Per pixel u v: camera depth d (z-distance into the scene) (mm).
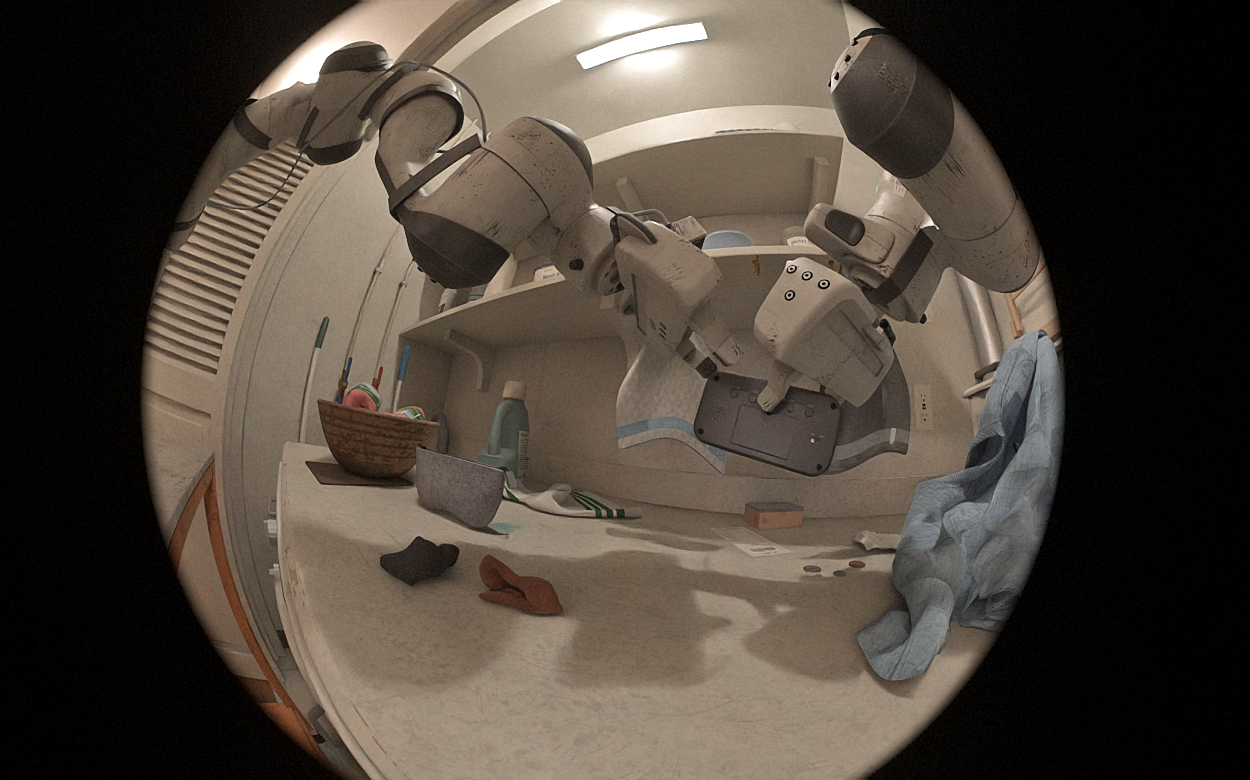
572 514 455
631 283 210
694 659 117
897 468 388
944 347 339
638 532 406
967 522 81
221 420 202
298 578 84
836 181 424
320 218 493
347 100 93
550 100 888
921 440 361
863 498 409
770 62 431
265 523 187
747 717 58
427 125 165
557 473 770
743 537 378
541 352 915
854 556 228
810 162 410
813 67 335
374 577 139
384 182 164
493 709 65
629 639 142
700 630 150
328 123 99
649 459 682
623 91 824
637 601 197
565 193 197
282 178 243
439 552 187
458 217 161
